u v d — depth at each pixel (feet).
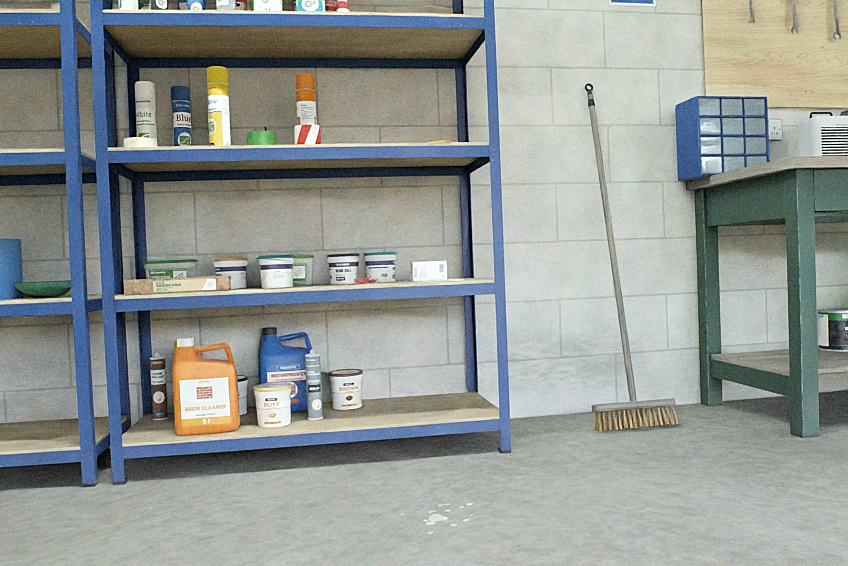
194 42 7.557
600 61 8.999
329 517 5.585
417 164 8.382
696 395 9.302
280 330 8.388
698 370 9.301
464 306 8.682
